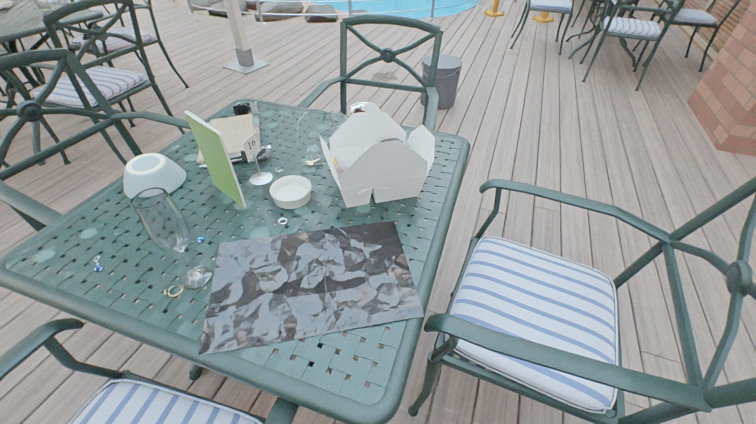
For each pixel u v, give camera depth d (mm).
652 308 1487
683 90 3196
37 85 2351
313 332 610
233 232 789
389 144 737
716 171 2248
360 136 908
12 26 1923
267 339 600
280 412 584
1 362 632
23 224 1797
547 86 3215
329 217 830
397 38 4213
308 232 787
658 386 609
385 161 770
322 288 677
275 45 3951
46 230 783
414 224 817
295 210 844
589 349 857
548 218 1893
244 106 1181
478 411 1179
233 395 1205
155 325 618
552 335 882
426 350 1335
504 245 1113
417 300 661
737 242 1791
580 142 2492
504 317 919
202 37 4125
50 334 683
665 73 3502
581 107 2902
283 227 804
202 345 589
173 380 1238
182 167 971
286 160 1005
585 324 907
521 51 3930
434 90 1526
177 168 909
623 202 2003
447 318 721
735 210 1967
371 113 876
